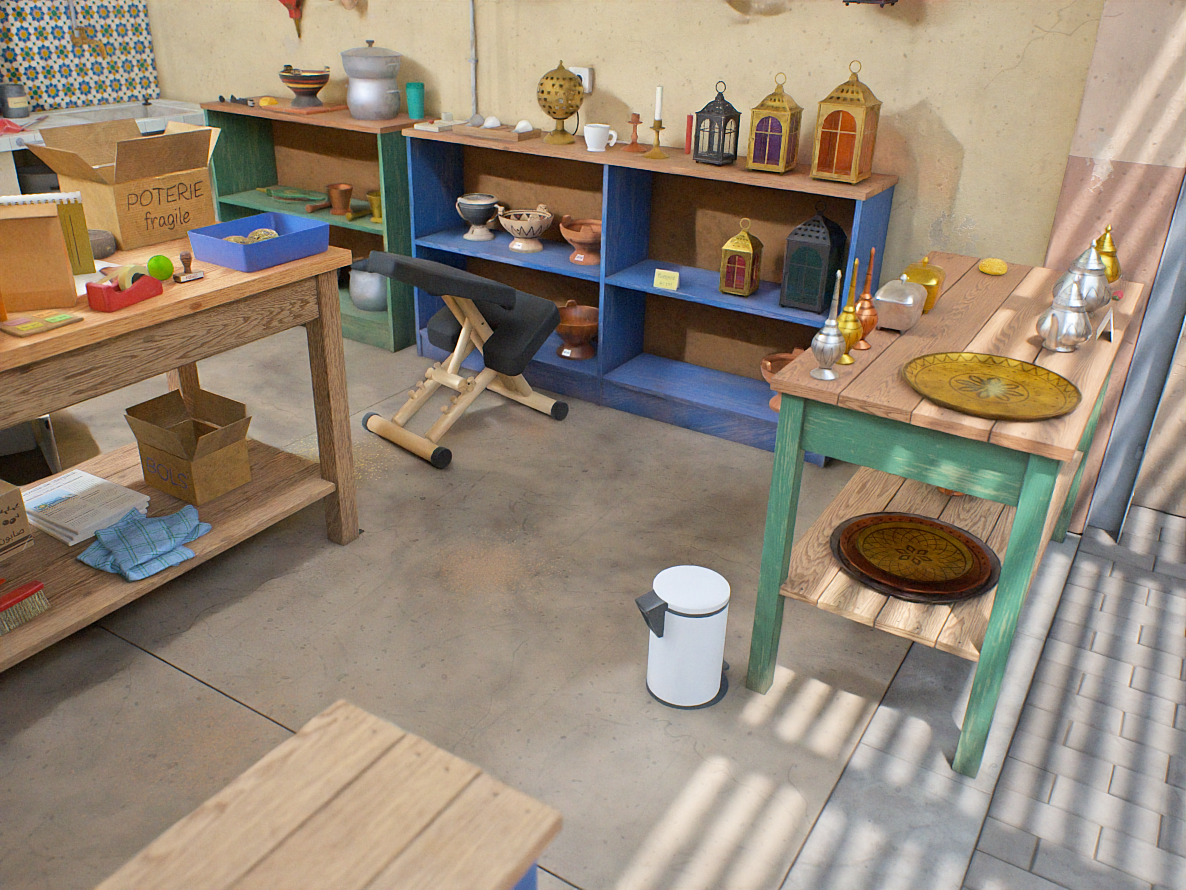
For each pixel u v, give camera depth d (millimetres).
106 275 2216
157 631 2440
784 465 2036
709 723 2196
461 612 2544
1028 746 2161
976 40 2924
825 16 3125
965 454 1834
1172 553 2901
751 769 2074
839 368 2016
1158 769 2107
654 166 3252
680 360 3859
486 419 3612
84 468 2769
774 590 2162
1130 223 2619
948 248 3180
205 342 2238
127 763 2042
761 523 2991
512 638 2452
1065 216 2695
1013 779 2071
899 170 3174
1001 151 2996
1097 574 2788
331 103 4244
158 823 1904
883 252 3285
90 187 2410
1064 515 2899
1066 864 1876
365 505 3025
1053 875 1852
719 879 1822
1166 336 2736
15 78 4320
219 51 4603
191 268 2321
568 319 3940
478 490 3129
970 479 1846
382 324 4165
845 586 2163
